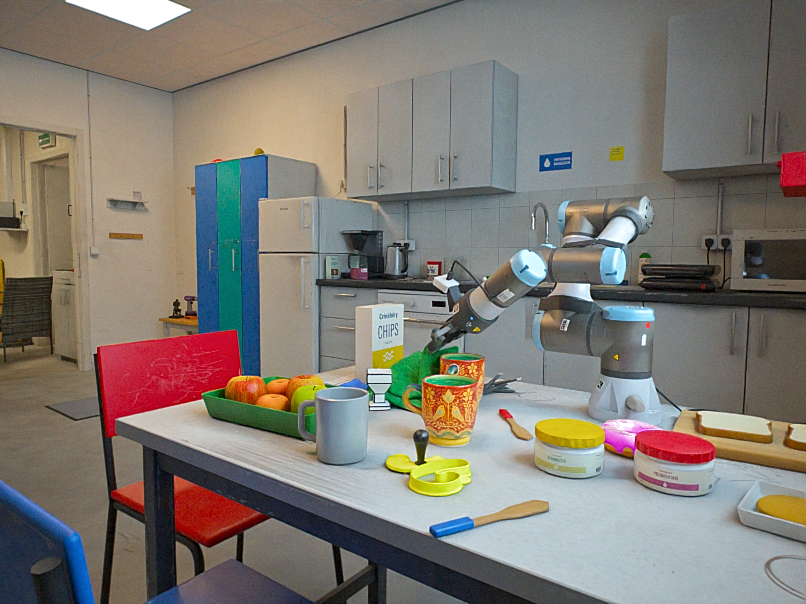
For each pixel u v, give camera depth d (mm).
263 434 909
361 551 697
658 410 990
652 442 714
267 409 905
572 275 940
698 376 2291
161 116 5459
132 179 5259
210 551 1943
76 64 4720
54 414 3612
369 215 3980
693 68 2458
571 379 2618
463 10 3510
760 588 491
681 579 504
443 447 853
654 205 2891
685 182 2798
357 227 3882
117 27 3955
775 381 2131
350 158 3707
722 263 2720
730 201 2684
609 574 511
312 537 2046
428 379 901
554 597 500
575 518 622
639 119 2919
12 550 529
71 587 444
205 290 4489
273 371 3850
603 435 748
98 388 1369
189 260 5514
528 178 3311
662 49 2834
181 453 864
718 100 2407
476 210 3526
